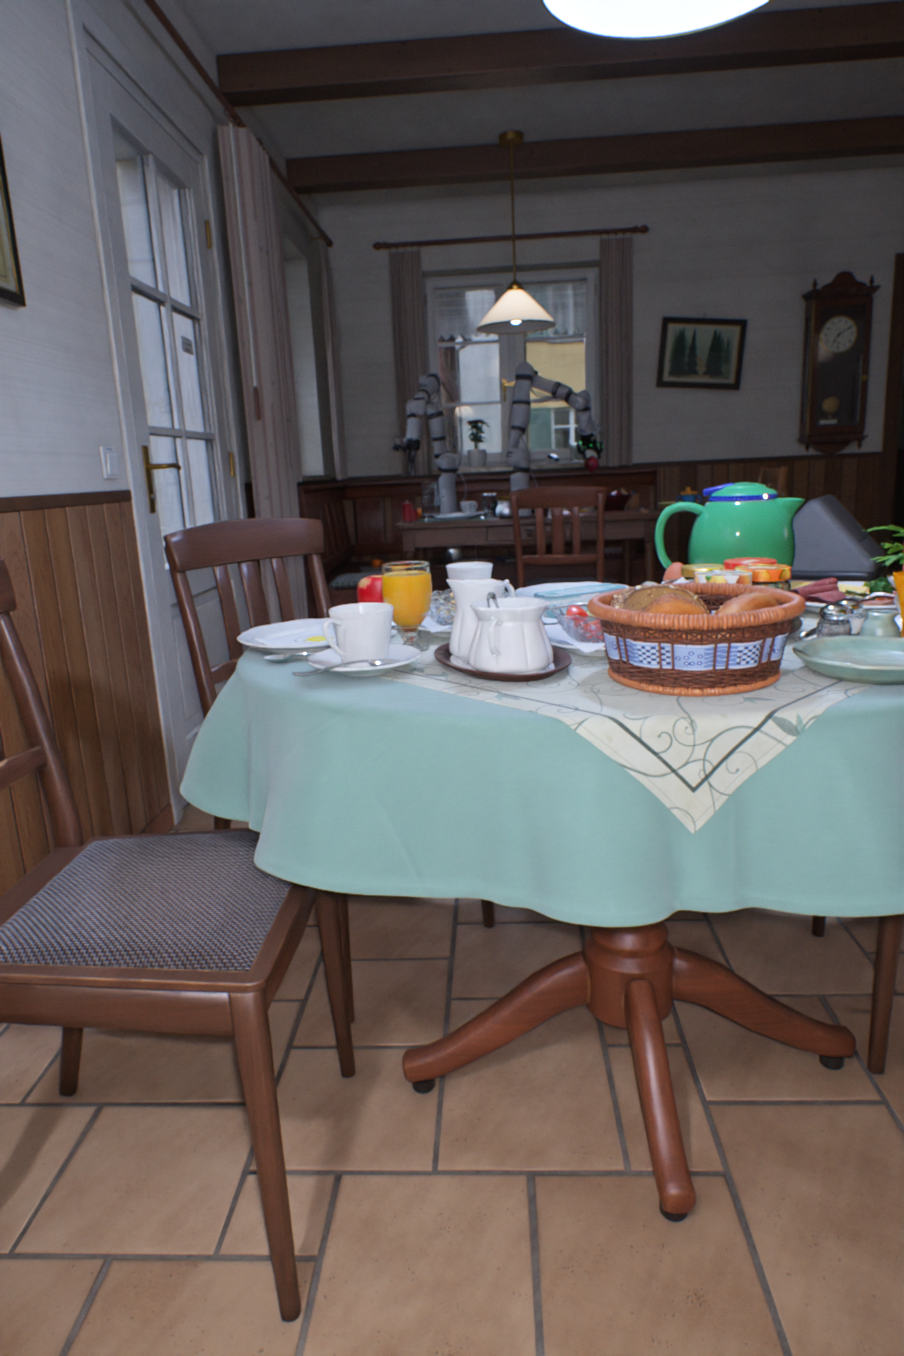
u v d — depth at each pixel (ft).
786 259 16.457
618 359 16.751
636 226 16.172
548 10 4.372
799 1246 3.610
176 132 9.161
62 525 6.406
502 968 5.715
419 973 5.703
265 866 3.109
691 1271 3.522
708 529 4.619
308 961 5.908
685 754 2.699
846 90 12.492
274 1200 3.258
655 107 12.770
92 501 6.883
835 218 16.249
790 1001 5.226
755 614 2.781
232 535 5.985
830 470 17.302
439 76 10.488
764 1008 4.514
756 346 16.847
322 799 2.992
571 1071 4.714
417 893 2.978
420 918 6.405
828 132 13.608
